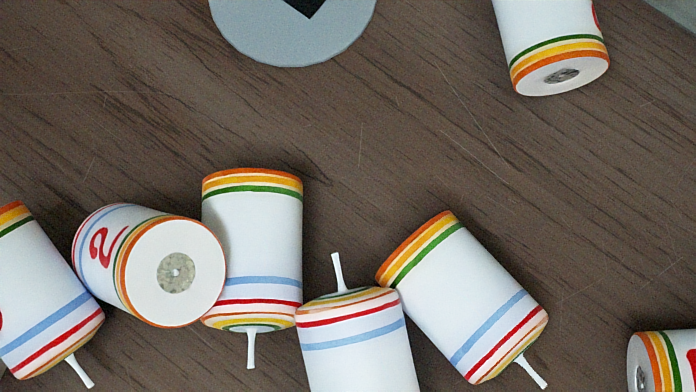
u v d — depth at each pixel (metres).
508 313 0.372
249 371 0.407
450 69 0.441
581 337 0.408
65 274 0.381
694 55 0.441
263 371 0.406
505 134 0.432
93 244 0.376
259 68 0.443
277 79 0.441
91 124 0.437
